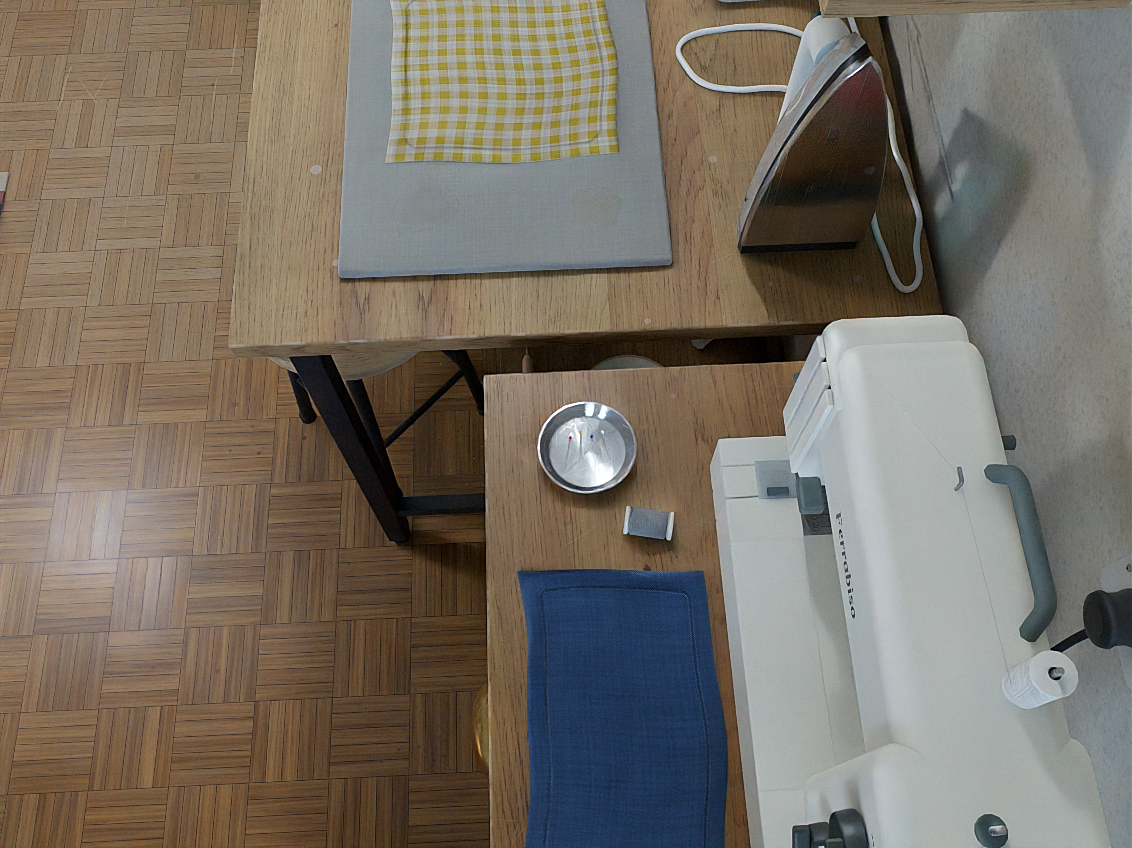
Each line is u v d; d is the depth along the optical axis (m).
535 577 0.902
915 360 0.670
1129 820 0.740
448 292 1.018
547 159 1.066
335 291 1.018
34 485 1.744
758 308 1.012
